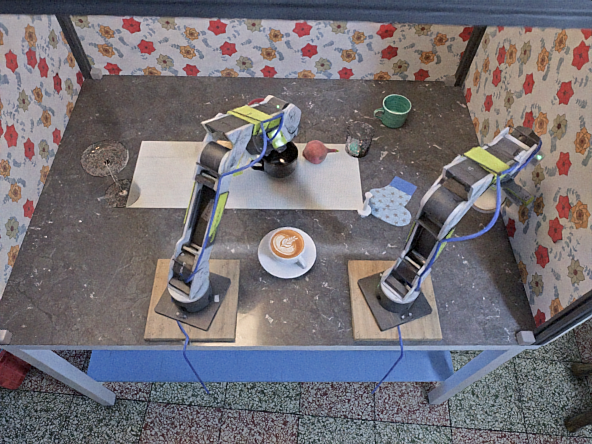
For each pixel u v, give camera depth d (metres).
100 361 1.582
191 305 1.022
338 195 1.300
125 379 1.551
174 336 1.038
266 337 1.063
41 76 1.266
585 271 0.923
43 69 1.276
